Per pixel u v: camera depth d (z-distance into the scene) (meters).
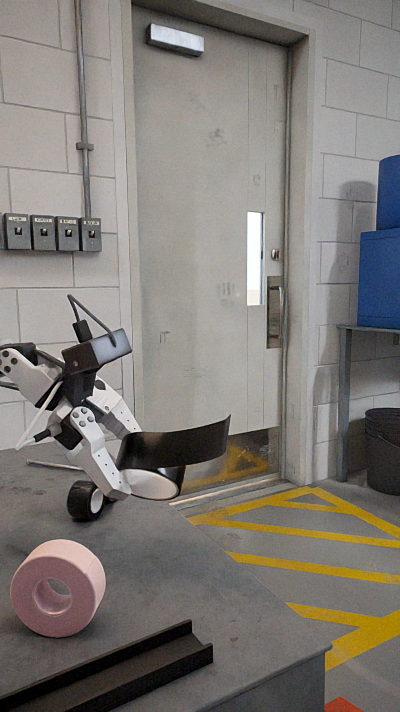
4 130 1.718
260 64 2.316
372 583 1.761
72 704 0.322
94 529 0.573
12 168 1.744
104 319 1.969
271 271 2.488
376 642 1.479
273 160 2.414
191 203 2.228
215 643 0.392
